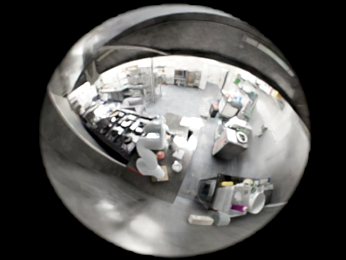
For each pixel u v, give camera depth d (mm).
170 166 868
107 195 217
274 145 619
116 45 136
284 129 429
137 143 424
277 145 546
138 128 1298
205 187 1073
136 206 281
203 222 213
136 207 268
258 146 1058
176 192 658
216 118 2831
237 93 2574
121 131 1236
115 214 114
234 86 2921
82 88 2877
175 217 289
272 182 350
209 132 2322
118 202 221
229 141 1178
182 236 88
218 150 1455
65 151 148
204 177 1432
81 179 151
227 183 639
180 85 5018
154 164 481
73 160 201
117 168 680
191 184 1338
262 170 703
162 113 2888
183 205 638
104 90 3342
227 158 1563
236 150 1235
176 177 779
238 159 1639
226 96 2475
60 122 111
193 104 3458
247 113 1719
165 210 377
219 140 1598
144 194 599
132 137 1157
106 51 382
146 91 2752
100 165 454
